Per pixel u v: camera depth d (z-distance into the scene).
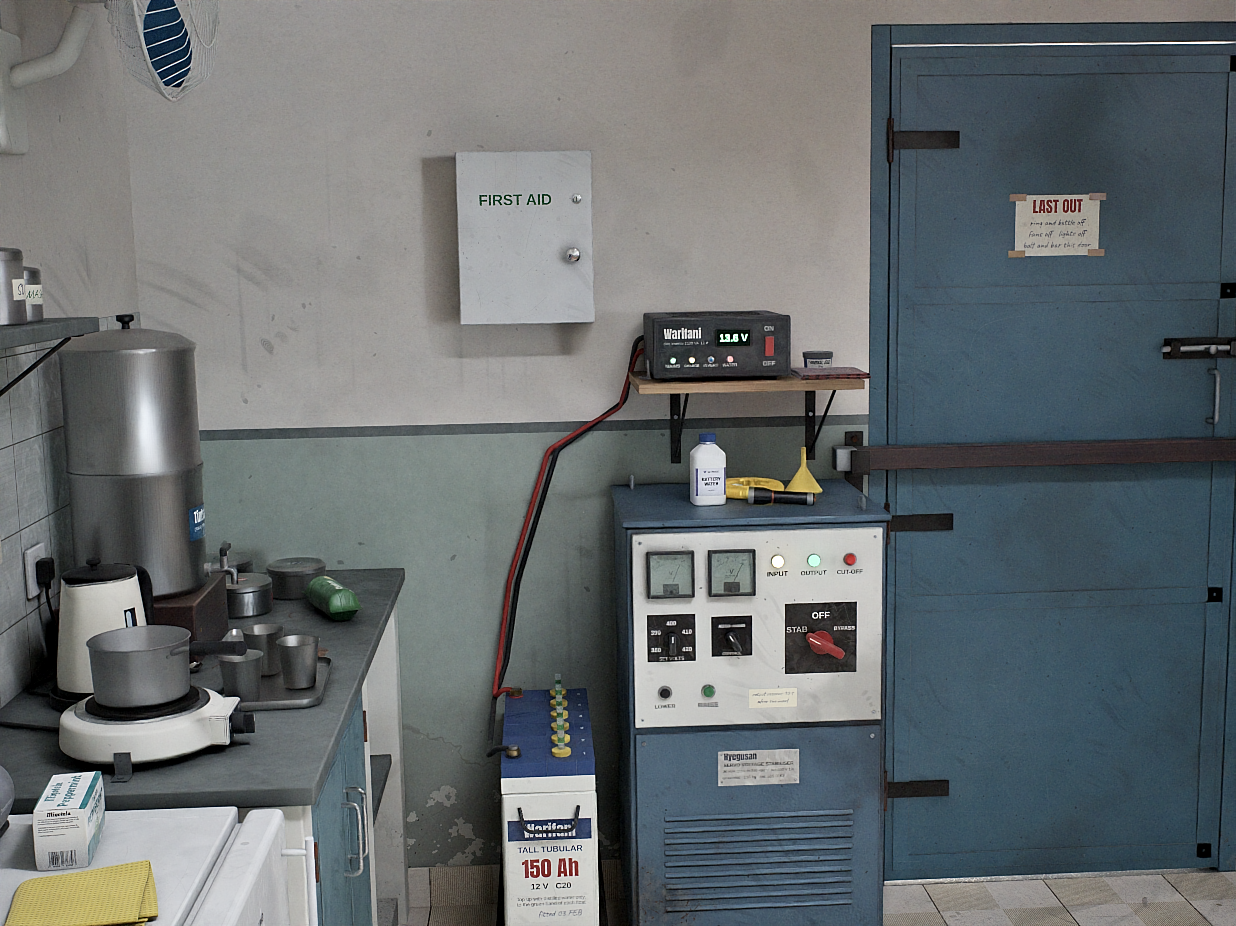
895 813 3.633
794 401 3.469
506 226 3.241
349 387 3.402
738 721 3.054
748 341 3.104
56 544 2.720
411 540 3.463
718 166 3.378
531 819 2.980
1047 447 3.454
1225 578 3.600
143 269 3.335
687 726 3.062
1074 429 3.522
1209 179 3.453
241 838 1.929
